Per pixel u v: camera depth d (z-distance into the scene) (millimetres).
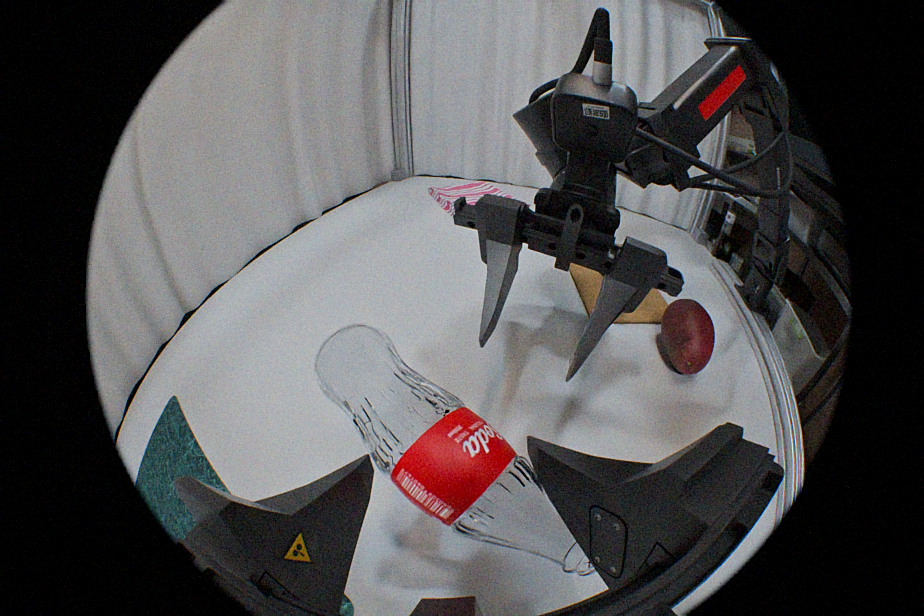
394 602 61
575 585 69
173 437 91
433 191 577
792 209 374
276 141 350
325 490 53
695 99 97
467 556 98
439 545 104
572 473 59
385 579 77
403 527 112
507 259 135
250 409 161
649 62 313
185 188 183
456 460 75
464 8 370
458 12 384
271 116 304
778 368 133
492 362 224
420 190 641
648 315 265
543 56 428
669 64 280
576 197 136
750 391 153
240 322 247
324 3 187
